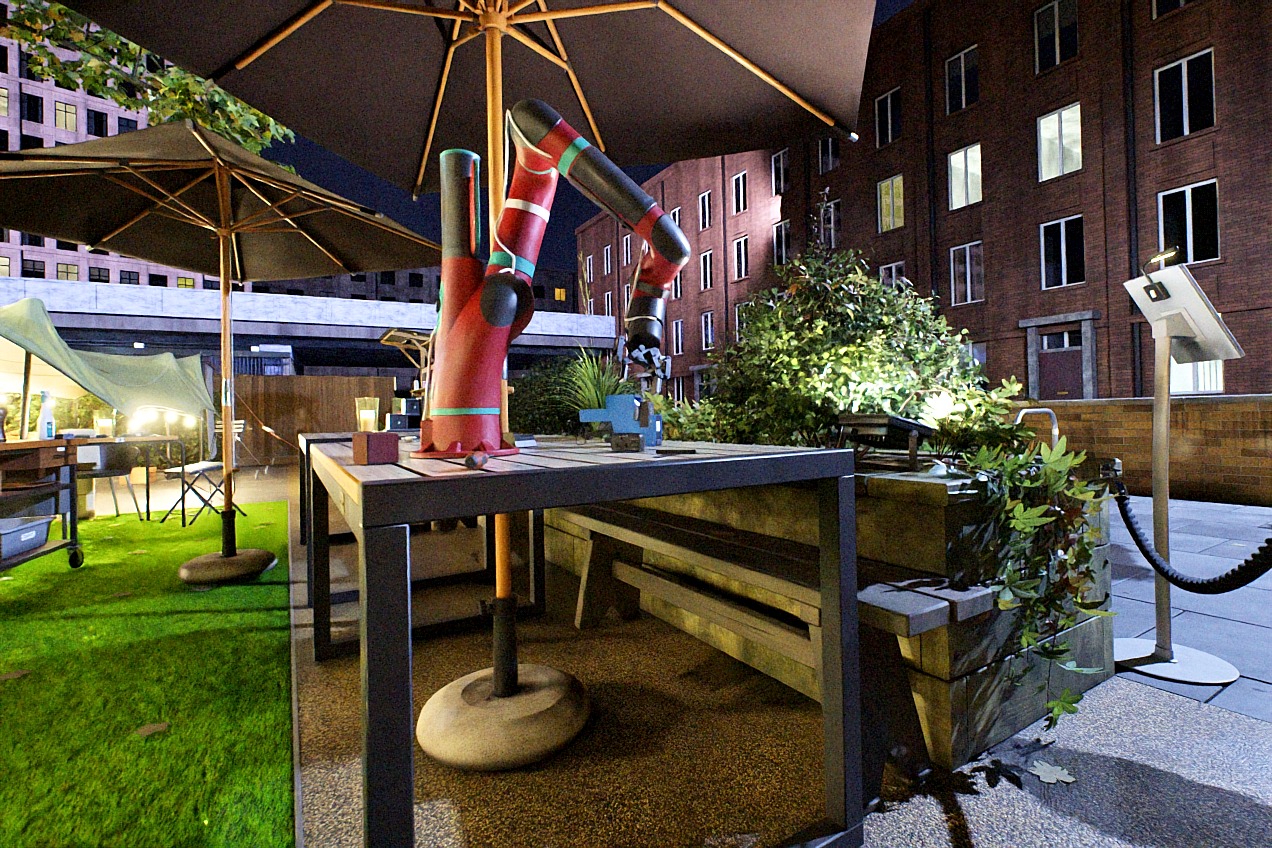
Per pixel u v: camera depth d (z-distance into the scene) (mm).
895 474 1505
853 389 1869
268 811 1236
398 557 682
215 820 1231
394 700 677
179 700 1772
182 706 1720
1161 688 1692
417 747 1471
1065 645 1454
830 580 1099
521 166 1395
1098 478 1703
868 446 1951
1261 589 2566
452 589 2832
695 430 2643
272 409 11741
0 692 1836
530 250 1386
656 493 872
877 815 1187
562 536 3178
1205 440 4979
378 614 670
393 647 678
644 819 1191
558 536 3225
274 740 1537
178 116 5744
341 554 3631
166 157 2869
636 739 1485
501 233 1379
